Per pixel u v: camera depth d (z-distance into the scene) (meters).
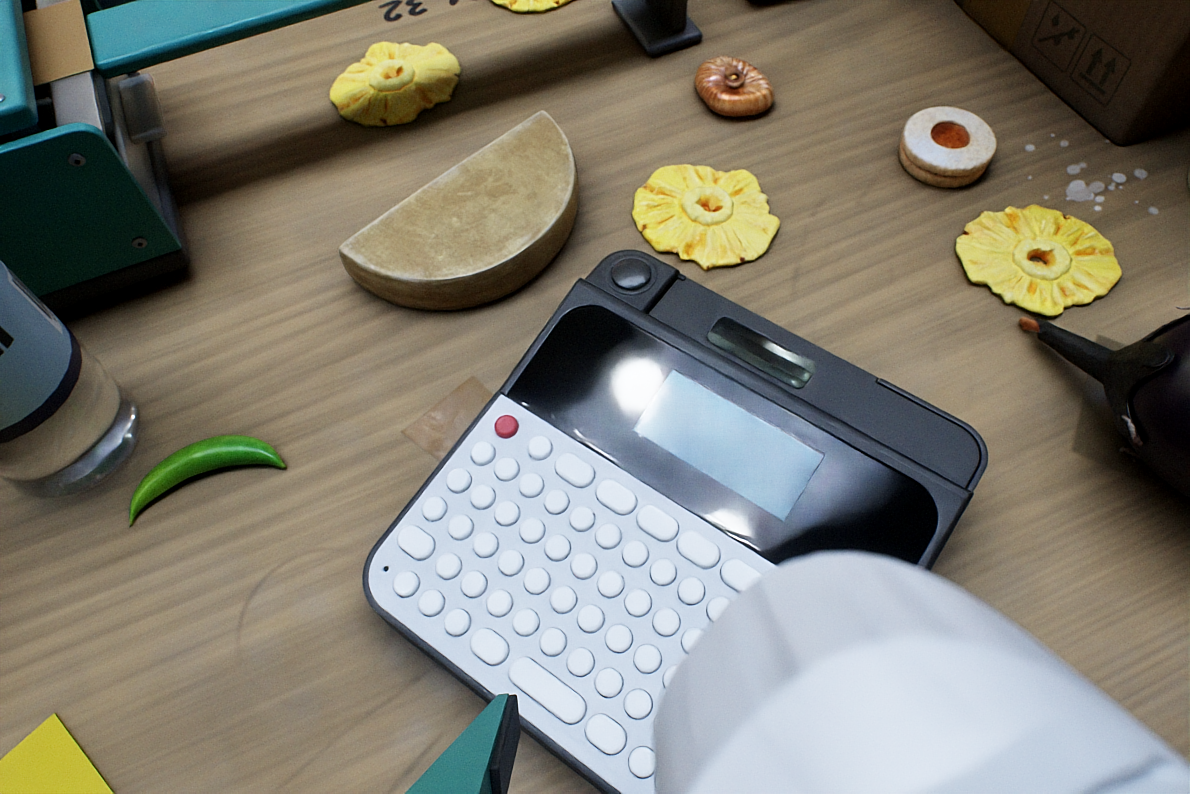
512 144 0.458
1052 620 0.349
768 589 0.055
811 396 0.356
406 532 0.345
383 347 0.430
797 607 0.051
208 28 0.417
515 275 0.431
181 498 0.391
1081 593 0.354
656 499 0.343
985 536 0.368
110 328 0.442
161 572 0.373
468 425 0.405
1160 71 0.443
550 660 0.321
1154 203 0.460
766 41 0.540
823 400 0.354
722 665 0.052
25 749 0.336
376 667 0.349
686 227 0.457
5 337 0.315
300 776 0.329
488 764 0.174
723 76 0.506
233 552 0.377
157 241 0.429
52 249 0.408
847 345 0.420
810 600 0.051
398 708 0.340
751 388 0.350
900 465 0.330
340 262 0.459
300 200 0.484
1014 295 0.427
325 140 0.508
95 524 0.386
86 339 0.439
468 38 0.552
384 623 0.358
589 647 0.321
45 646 0.358
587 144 0.498
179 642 0.357
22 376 0.327
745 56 0.533
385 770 0.329
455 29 0.557
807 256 0.450
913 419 0.348
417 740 0.334
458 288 0.423
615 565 0.334
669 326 0.367
